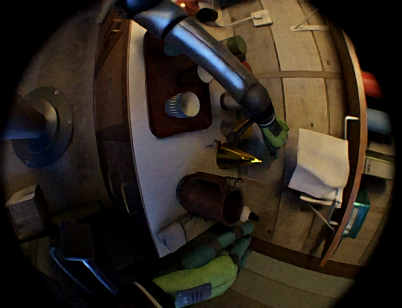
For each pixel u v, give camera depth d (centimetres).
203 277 13.3
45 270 35.6
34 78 46.1
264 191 65.4
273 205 63.2
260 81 53.5
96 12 57.9
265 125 35.9
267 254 59.3
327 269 37.4
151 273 54.5
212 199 39.3
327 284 30.4
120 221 92.8
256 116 33.5
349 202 23.4
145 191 41.7
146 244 73.1
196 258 14.9
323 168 27.1
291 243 58.4
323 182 27.9
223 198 37.7
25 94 44.3
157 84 38.1
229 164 58.8
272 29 39.7
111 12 45.6
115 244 70.6
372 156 18.0
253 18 40.4
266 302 35.1
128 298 8.9
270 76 49.4
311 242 50.3
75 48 62.2
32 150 51.5
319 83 36.6
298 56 38.1
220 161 59.6
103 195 103.6
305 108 44.1
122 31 34.2
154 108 39.1
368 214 28.6
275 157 45.5
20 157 48.7
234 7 44.8
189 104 41.6
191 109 41.4
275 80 48.9
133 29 28.5
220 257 15.5
